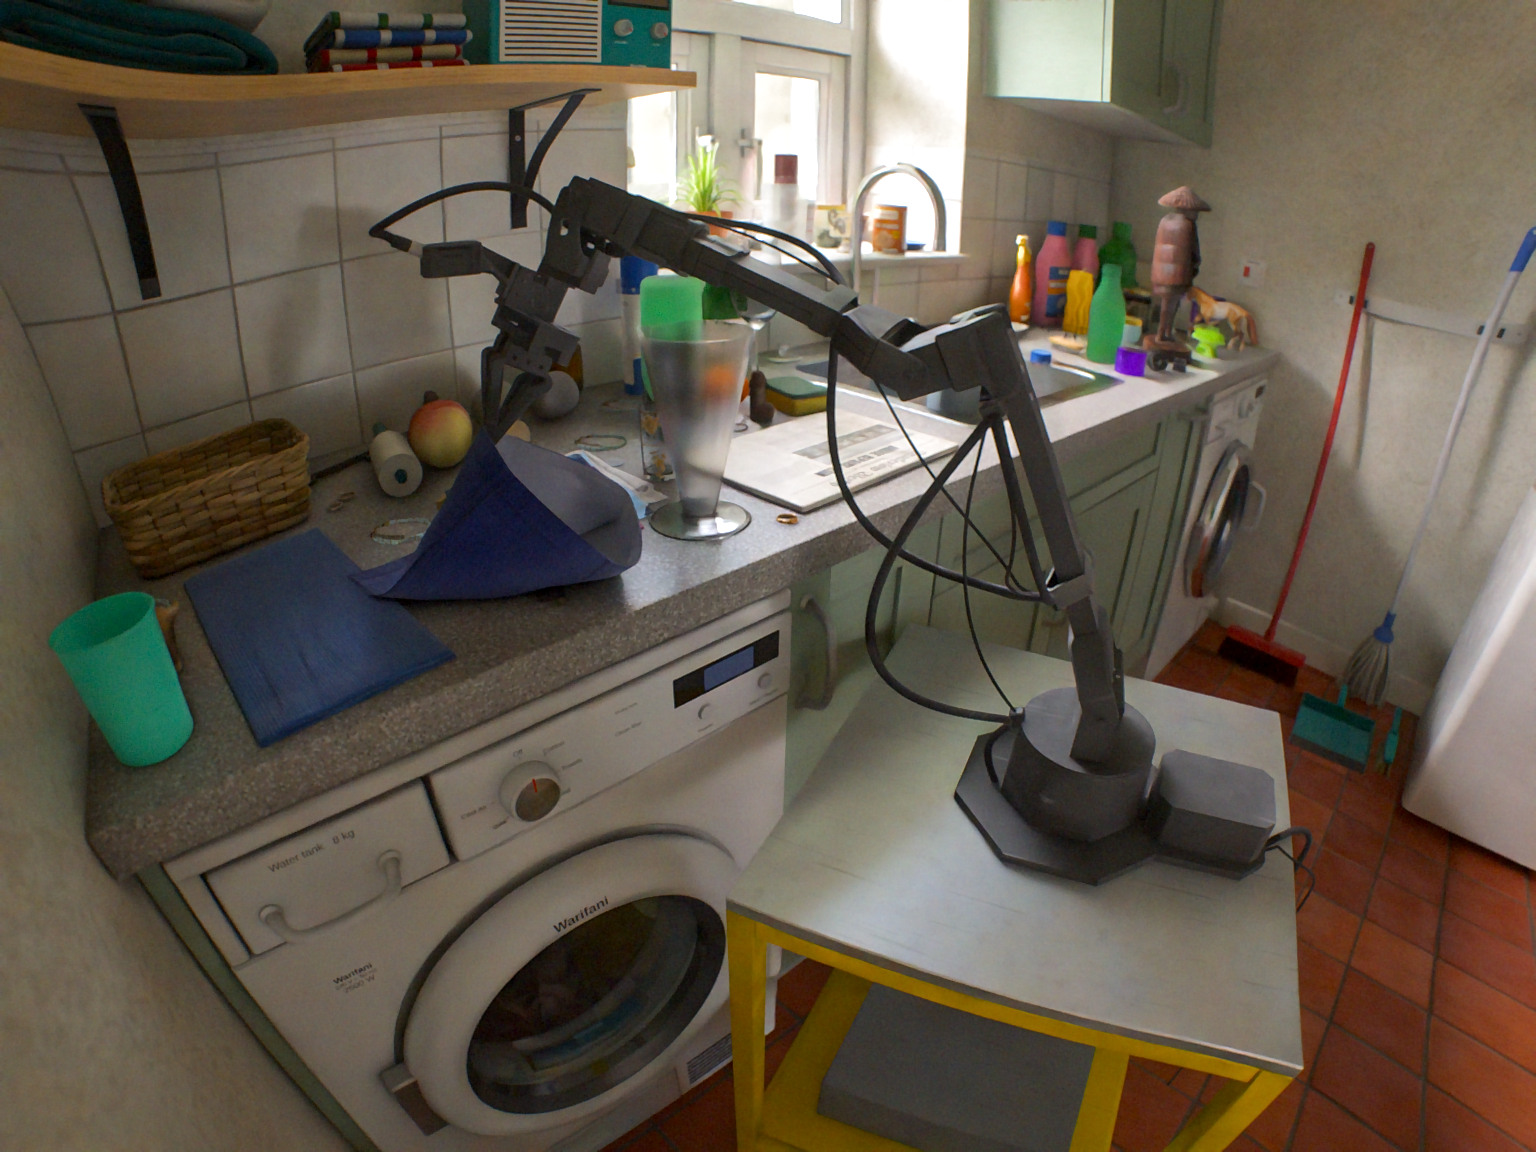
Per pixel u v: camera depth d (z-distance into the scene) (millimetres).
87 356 679
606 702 650
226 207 730
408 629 563
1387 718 1851
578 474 657
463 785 573
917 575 961
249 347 822
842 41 1617
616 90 836
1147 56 1438
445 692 514
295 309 848
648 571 667
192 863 423
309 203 803
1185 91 1631
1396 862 1383
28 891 271
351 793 505
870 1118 801
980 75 1553
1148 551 1627
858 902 585
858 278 1416
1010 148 1725
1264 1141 914
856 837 647
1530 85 1312
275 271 808
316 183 798
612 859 690
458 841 587
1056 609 578
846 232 1550
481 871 619
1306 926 1271
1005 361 518
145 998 337
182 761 420
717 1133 1003
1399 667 1882
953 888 595
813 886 600
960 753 743
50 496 547
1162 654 2016
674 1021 878
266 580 631
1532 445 1471
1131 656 1830
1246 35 1633
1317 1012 1097
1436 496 1617
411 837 555
